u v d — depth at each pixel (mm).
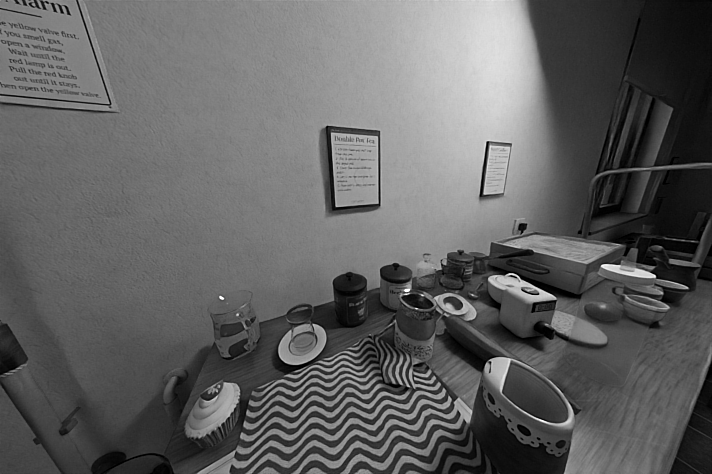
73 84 293
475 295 551
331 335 430
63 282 336
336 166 485
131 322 388
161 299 401
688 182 2185
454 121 629
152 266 383
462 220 755
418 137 583
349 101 474
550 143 902
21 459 364
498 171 765
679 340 373
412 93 542
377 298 566
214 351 401
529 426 173
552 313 381
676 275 532
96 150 319
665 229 2355
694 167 708
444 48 554
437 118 597
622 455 223
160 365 427
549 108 837
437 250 731
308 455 233
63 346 354
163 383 433
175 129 354
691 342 367
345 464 223
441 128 612
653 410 264
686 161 2180
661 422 251
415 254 686
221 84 367
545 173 942
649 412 262
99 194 332
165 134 350
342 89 461
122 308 378
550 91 813
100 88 305
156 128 343
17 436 354
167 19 321
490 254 721
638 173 1755
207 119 370
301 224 491
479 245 840
